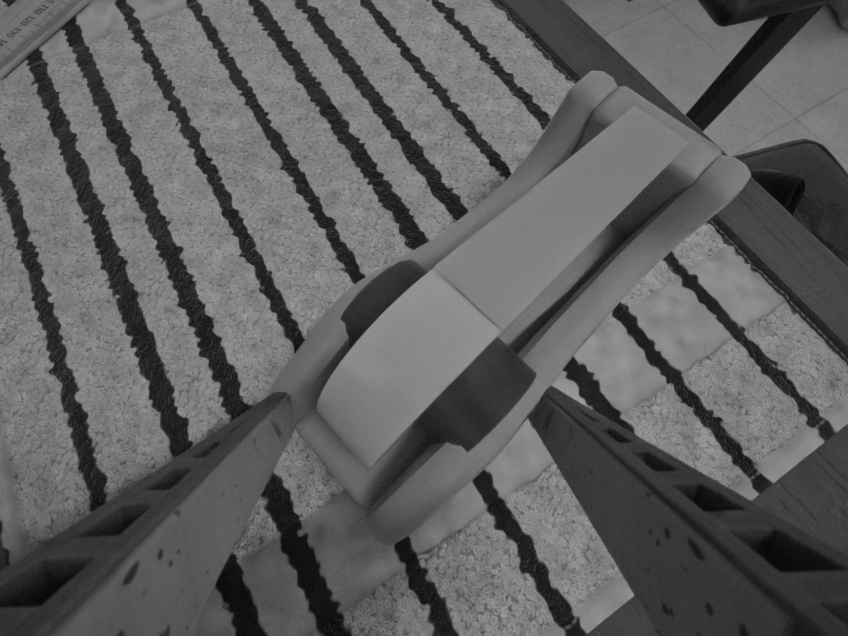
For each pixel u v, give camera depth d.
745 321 0.143
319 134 0.173
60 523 0.123
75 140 0.173
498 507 0.124
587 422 0.074
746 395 0.135
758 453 0.128
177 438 0.132
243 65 0.187
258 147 0.171
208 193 0.163
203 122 0.176
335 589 0.117
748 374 0.137
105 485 0.127
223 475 0.062
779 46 0.395
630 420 0.132
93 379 0.138
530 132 0.172
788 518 0.126
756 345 0.140
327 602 0.116
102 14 0.199
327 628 0.114
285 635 0.113
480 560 0.119
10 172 0.168
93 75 0.185
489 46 0.189
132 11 0.200
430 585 0.117
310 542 0.121
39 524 0.123
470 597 0.116
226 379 0.138
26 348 0.142
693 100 1.132
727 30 1.223
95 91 0.182
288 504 0.125
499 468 0.128
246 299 0.148
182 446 0.131
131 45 0.192
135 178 0.166
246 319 0.145
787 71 1.165
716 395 0.135
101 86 0.183
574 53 0.193
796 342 0.140
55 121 0.177
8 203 0.163
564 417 0.080
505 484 0.126
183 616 0.051
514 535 0.121
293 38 0.192
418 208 0.160
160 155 0.170
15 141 0.173
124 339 0.143
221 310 0.146
